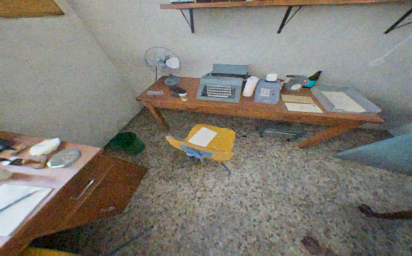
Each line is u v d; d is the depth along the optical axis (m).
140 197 0.998
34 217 0.407
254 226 0.850
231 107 0.865
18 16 0.697
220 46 0.958
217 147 0.887
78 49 0.992
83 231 0.850
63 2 0.860
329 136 1.009
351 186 1.026
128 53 1.161
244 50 0.953
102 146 1.364
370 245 0.772
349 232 0.818
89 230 0.853
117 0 0.816
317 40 0.815
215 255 0.754
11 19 0.677
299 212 0.903
